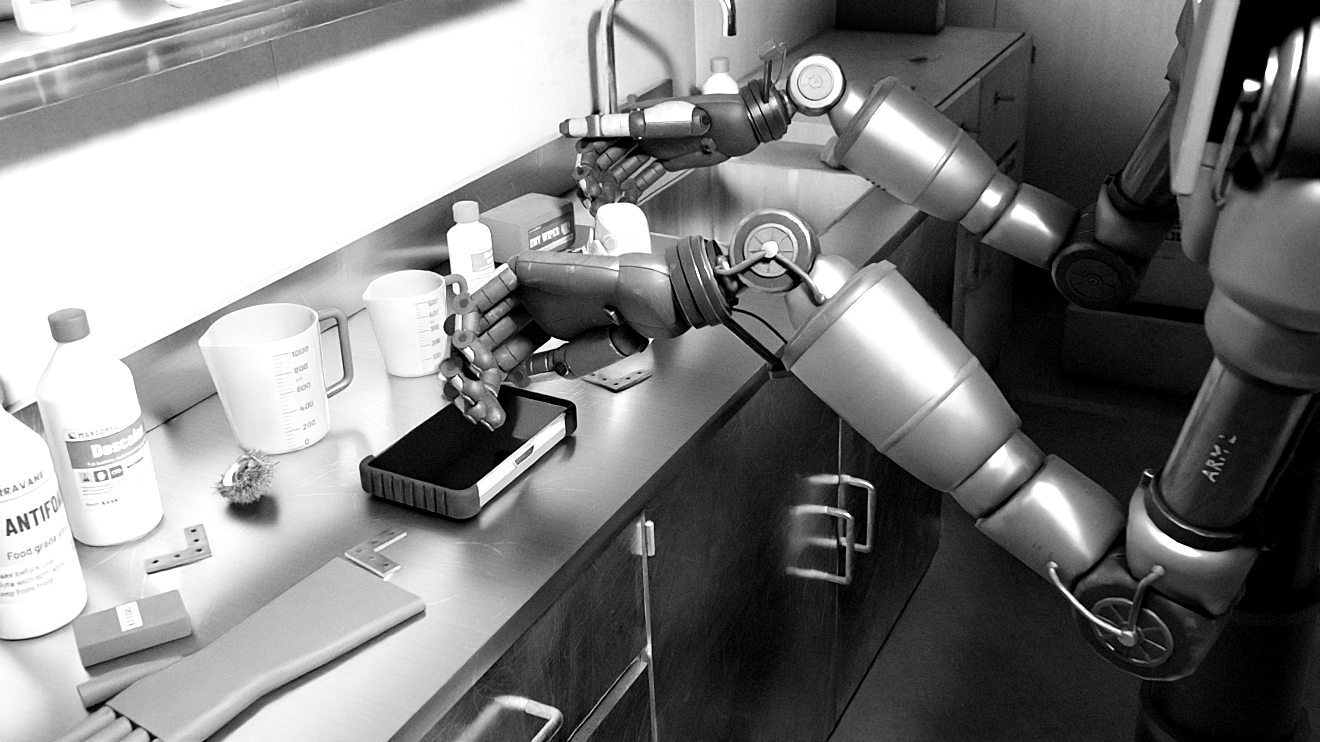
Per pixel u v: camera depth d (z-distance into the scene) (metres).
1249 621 1.372
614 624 1.432
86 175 1.454
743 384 1.614
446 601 1.234
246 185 1.663
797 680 2.035
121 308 1.524
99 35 1.180
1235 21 0.949
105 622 1.190
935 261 2.340
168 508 1.404
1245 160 0.951
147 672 1.130
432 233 1.982
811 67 1.859
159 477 1.463
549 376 1.410
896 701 2.440
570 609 1.336
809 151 2.461
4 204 1.372
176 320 1.599
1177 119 0.952
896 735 2.360
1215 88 0.856
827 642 2.142
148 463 1.347
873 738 2.355
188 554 1.316
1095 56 3.819
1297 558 1.355
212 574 1.290
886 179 1.867
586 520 1.350
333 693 1.123
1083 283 1.840
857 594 2.251
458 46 2.000
